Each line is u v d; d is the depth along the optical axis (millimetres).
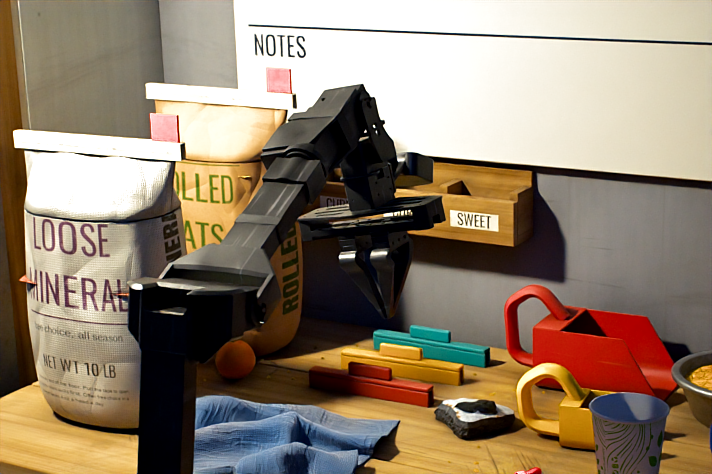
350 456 1593
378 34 1968
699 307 1843
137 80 2152
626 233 1870
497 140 1913
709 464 1604
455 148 1949
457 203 1917
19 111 1953
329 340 2042
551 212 1918
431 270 2037
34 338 1756
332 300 2139
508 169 1928
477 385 1855
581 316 1881
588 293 1919
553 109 1861
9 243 1964
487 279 1994
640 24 1774
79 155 1726
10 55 1927
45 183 1715
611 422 1453
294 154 1336
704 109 1758
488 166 1950
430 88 1946
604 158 1841
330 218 1430
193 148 1907
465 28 1898
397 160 1485
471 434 1683
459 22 1900
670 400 1788
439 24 1916
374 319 2108
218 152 1891
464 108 1927
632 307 1891
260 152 1890
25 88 1960
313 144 1339
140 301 1158
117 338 1687
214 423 1712
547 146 1878
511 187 1931
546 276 1945
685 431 1694
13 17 1925
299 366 1943
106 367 1701
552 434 1672
